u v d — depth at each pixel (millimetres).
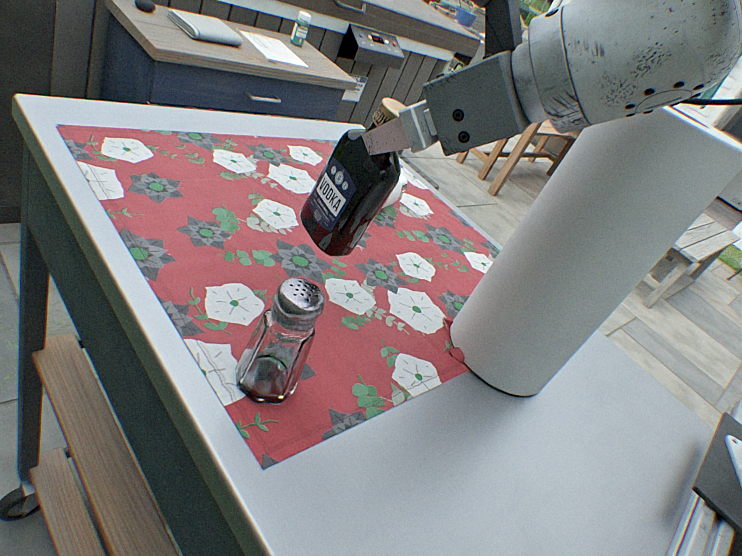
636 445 517
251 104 1442
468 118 338
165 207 506
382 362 459
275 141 729
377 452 380
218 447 332
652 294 3206
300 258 532
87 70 1443
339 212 432
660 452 525
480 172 3853
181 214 507
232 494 315
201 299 428
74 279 516
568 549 381
